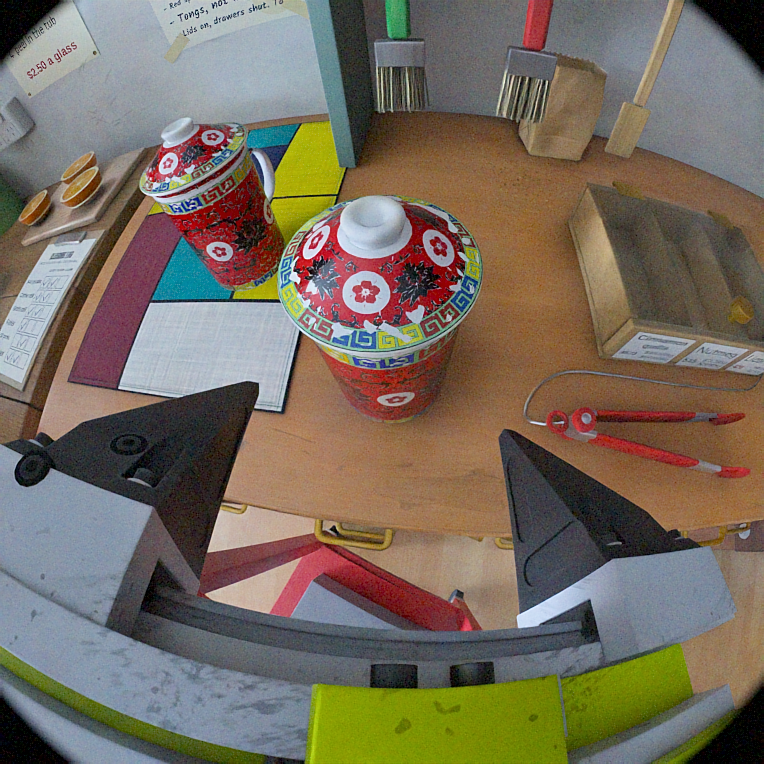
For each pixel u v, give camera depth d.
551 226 0.284
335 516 0.209
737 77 0.180
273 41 0.295
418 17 0.260
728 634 0.685
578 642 0.053
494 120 0.362
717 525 0.175
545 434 0.216
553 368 0.233
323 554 0.810
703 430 0.202
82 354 0.275
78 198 0.333
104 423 0.063
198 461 0.064
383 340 0.116
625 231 0.269
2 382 0.282
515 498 0.100
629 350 0.212
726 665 0.630
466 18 0.252
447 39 0.282
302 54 0.315
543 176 0.313
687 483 0.190
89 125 0.372
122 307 0.291
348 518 0.208
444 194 0.307
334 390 0.241
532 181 0.310
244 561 0.397
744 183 0.310
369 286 0.113
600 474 0.202
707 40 0.163
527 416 0.218
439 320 0.117
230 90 0.360
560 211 0.291
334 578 0.785
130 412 0.071
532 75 0.183
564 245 0.275
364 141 0.355
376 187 0.318
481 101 0.356
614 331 0.209
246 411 0.100
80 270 0.327
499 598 0.908
